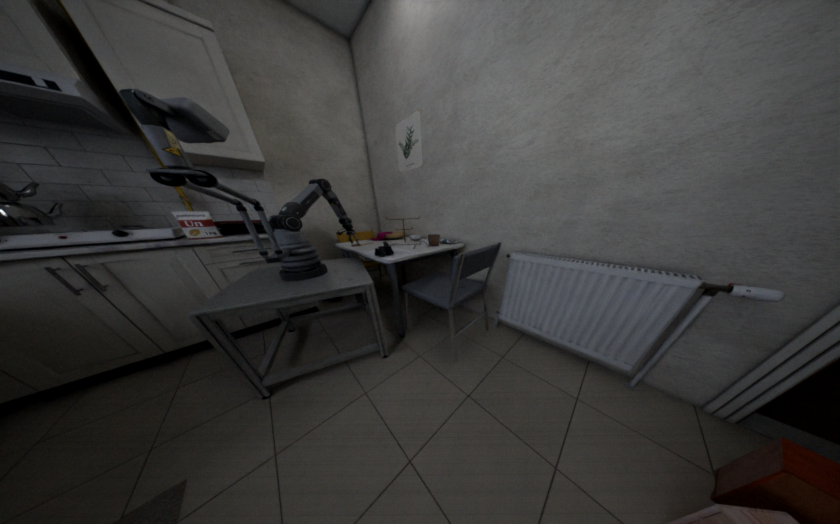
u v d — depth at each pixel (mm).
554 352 1036
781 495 408
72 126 860
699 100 517
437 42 965
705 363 681
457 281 766
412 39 1057
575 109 694
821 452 590
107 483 564
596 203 742
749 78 462
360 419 722
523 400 779
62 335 765
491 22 781
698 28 485
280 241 791
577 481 543
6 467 606
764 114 464
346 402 789
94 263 760
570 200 798
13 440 681
